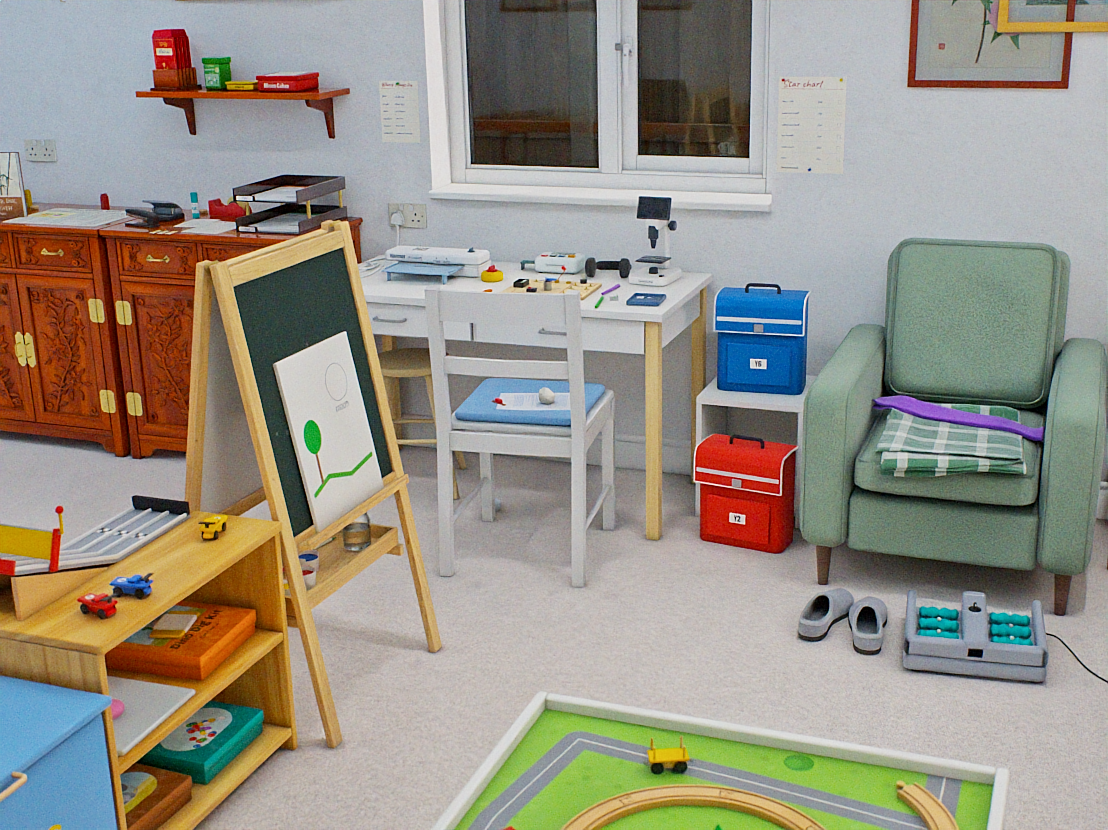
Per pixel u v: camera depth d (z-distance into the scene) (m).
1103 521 4.456
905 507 3.852
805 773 2.292
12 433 5.549
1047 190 4.264
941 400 4.223
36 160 5.540
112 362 5.135
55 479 5.038
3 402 5.384
